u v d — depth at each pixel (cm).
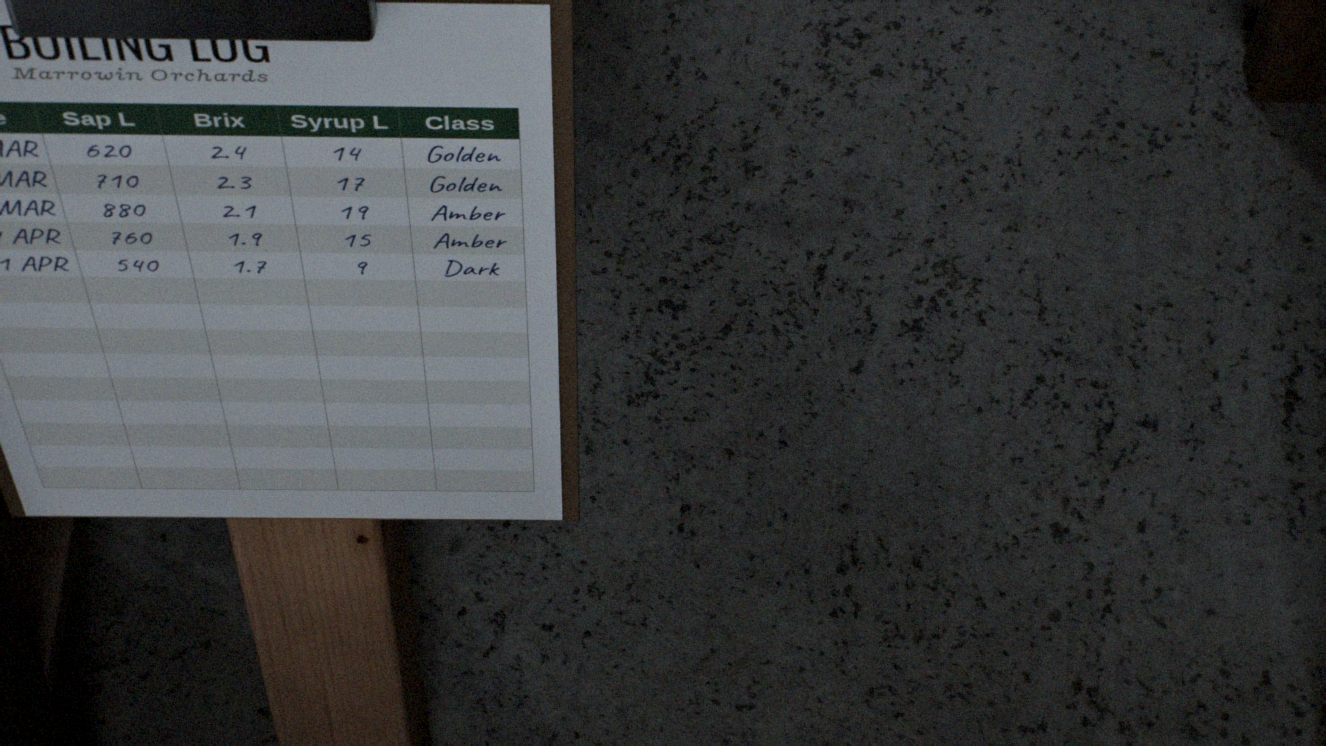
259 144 73.3
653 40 156.2
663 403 136.7
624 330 140.1
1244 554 130.8
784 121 151.7
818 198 147.4
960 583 129.1
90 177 74.5
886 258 144.3
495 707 123.4
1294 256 145.3
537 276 78.6
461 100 71.7
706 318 140.9
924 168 149.3
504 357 82.2
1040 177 149.0
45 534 111.8
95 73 70.7
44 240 77.0
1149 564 130.2
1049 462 134.6
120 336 81.1
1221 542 131.3
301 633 99.2
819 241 145.1
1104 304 142.4
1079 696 124.7
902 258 144.4
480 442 86.4
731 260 143.9
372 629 99.0
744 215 146.3
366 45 69.8
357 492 89.0
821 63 155.2
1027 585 129.2
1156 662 126.2
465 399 84.2
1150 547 131.0
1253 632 127.6
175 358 82.1
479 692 124.0
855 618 127.5
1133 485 133.7
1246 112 153.3
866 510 132.1
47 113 72.1
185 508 89.8
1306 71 151.3
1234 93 154.4
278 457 87.1
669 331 140.2
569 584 128.5
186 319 80.4
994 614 127.9
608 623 126.9
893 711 123.8
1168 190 148.6
